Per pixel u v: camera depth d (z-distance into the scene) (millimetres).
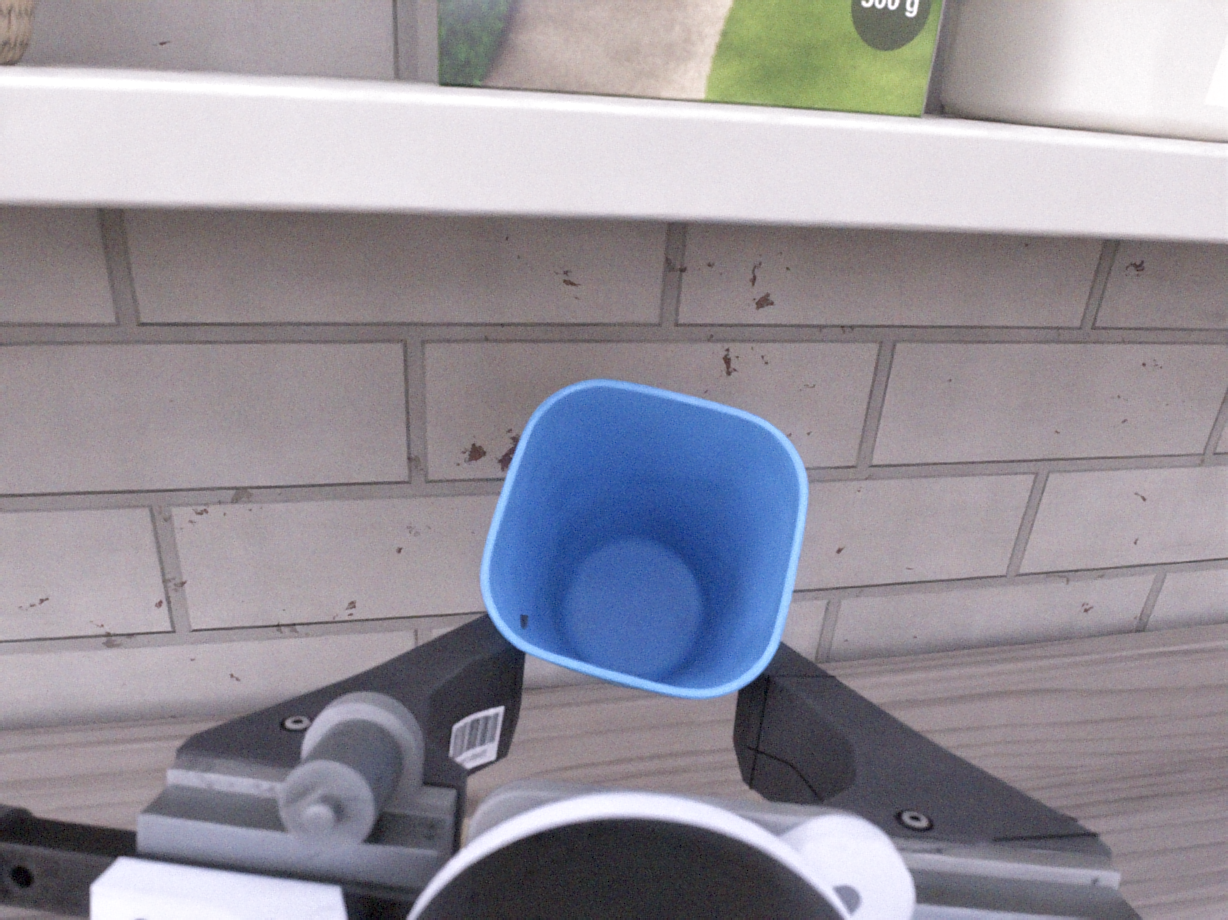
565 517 234
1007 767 494
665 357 380
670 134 145
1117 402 445
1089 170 164
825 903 84
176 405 345
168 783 113
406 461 376
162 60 293
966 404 425
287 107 132
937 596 476
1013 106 245
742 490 208
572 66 205
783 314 383
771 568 186
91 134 128
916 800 124
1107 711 492
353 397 359
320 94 132
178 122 129
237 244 324
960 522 457
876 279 386
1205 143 210
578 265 355
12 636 372
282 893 101
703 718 426
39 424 336
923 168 157
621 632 262
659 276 364
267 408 353
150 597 378
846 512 438
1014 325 411
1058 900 106
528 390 374
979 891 107
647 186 148
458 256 343
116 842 108
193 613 386
